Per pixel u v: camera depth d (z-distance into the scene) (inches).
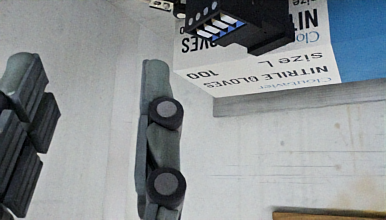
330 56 12.89
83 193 22.82
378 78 15.19
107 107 25.73
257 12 9.94
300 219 17.35
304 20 12.51
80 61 23.91
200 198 21.37
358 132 17.34
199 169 21.93
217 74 15.28
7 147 4.96
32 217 19.44
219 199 20.64
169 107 5.34
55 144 21.34
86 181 23.16
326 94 18.00
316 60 13.33
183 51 15.00
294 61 13.49
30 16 20.81
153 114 5.23
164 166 4.74
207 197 21.12
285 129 19.47
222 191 20.66
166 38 17.38
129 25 28.35
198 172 21.92
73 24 23.73
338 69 14.23
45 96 6.60
